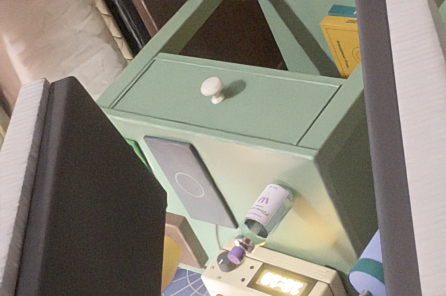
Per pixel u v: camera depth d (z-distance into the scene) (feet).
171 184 5.383
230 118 5.012
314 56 6.421
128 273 0.229
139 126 5.193
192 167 5.128
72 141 0.223
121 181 0.239
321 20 6.144
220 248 5.628
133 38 6.331
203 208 5.372
